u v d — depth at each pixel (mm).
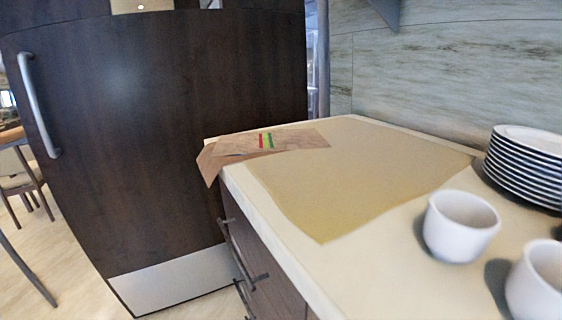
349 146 475
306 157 430
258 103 847
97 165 626
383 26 579
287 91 889
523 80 308
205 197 873
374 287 164
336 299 159
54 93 490
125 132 643
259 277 379
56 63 467
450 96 468
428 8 440
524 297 95
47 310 841
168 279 912
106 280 758
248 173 380
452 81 452
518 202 234
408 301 146
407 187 304
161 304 938
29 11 377
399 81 595
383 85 652
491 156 293
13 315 750
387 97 652
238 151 471
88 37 490
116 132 628
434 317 129
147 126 675
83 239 665
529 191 215
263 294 489
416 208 257
